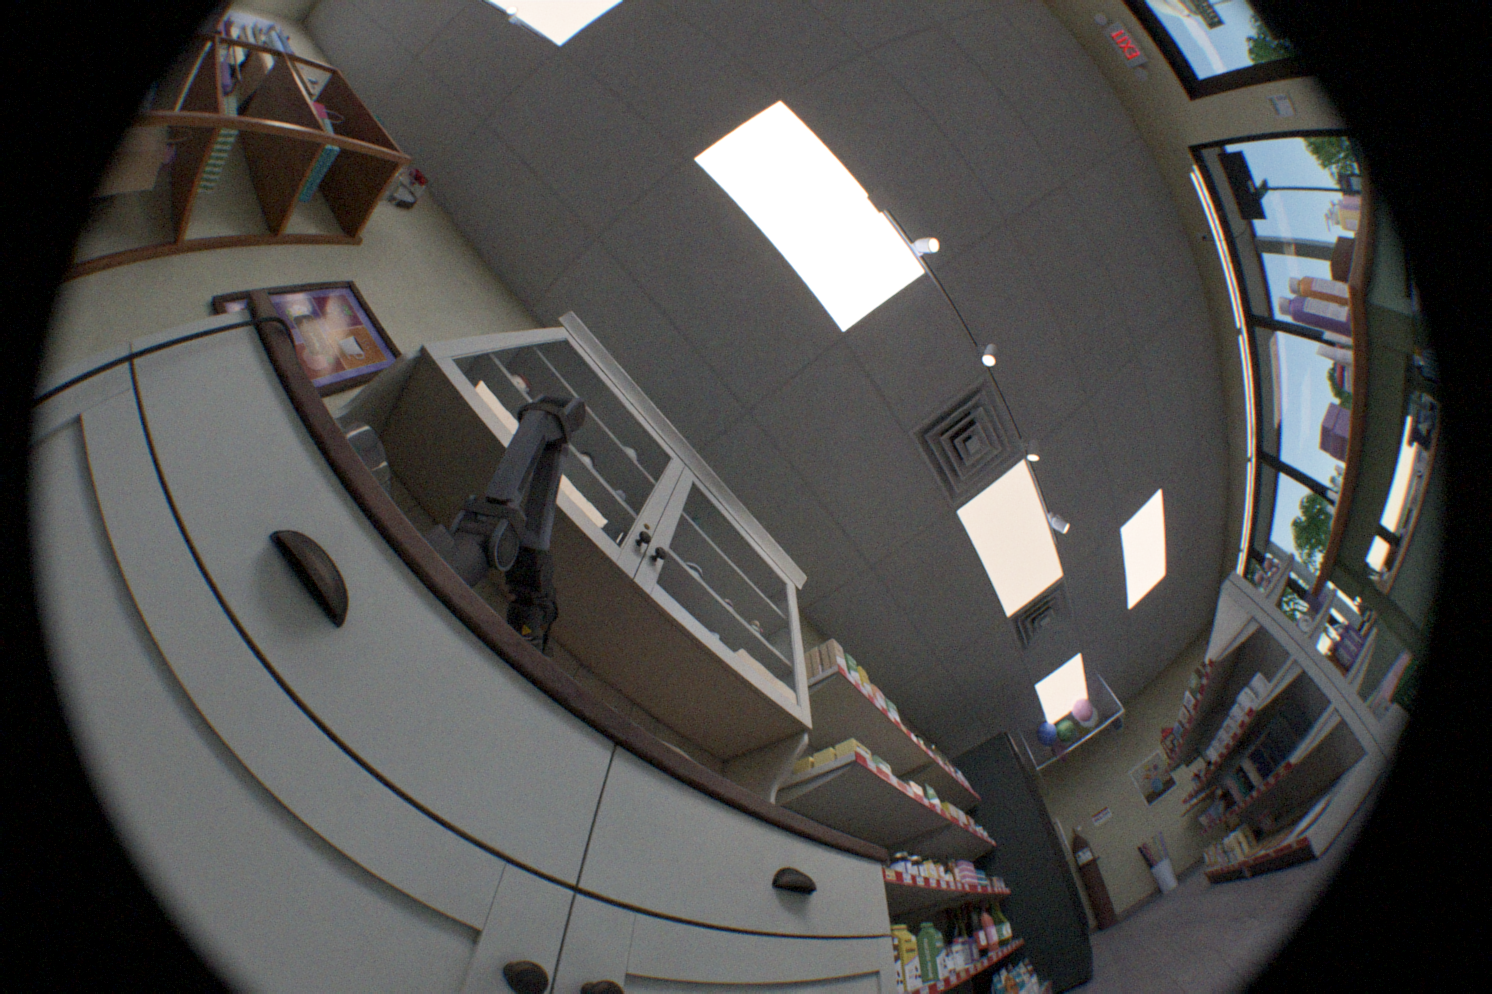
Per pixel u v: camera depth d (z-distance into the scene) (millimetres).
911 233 1654
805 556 2396
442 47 1049
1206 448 1908
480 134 1419
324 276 718
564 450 660
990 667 2794
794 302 1839
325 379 643
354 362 751
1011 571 2405
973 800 1835
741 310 1867
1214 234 997
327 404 640
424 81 1161
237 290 394
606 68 1301
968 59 1140
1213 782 917
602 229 1706
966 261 1681
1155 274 1486
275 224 491
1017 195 1483
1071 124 1191
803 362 1956
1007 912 1102
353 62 867
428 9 815
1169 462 2000
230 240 334
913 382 1962
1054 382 1887
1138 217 1350
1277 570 662
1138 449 1990
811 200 1625
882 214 1627
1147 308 1597
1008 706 3040
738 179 1597
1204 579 2456
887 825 1195
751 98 1401
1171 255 1392
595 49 1235
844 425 2074
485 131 1414
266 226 482
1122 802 2336
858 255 1724
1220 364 1603
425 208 1431
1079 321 1722
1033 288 1689
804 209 1647
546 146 1496
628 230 1712
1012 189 1473
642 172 1585
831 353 1931
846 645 2681
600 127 1467
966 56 1132
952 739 3227
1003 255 1640
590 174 1581
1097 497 2156
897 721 1451
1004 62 1094
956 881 921
